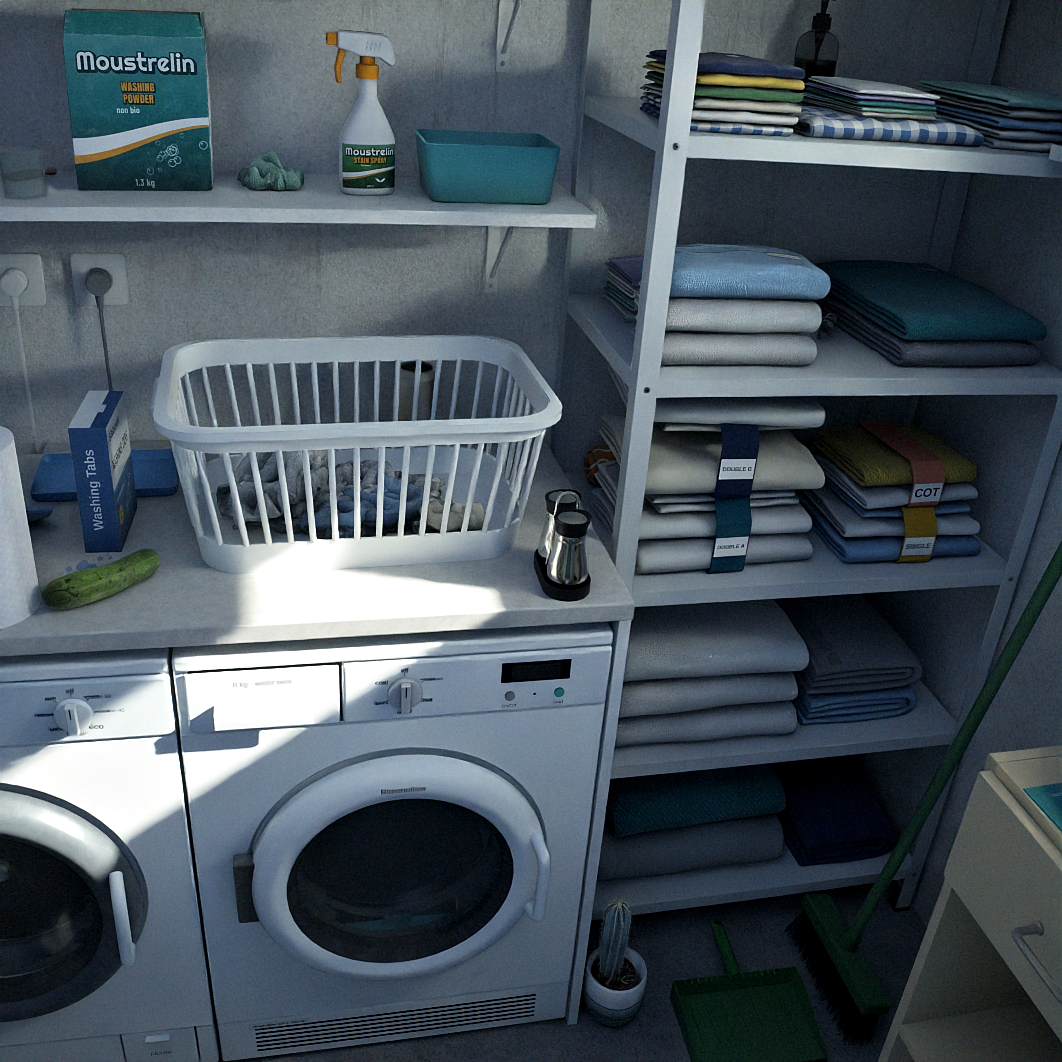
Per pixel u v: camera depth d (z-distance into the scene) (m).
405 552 1.512
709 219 1.871
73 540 1.520
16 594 1.313
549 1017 1.887
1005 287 1.839
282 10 1.575
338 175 1.697
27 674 1.341
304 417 1.888
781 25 1.737
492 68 1.678
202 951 1.634
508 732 1.551
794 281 1.508
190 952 1.629
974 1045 1.450
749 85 1.368
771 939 2.105
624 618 1.483
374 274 1.794
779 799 2.049
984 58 1.824
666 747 1.883
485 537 1.530
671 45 1.300
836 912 2.039
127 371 1.783
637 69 1.724
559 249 1.841
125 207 1.409
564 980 1.843
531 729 1.558
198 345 1.609
